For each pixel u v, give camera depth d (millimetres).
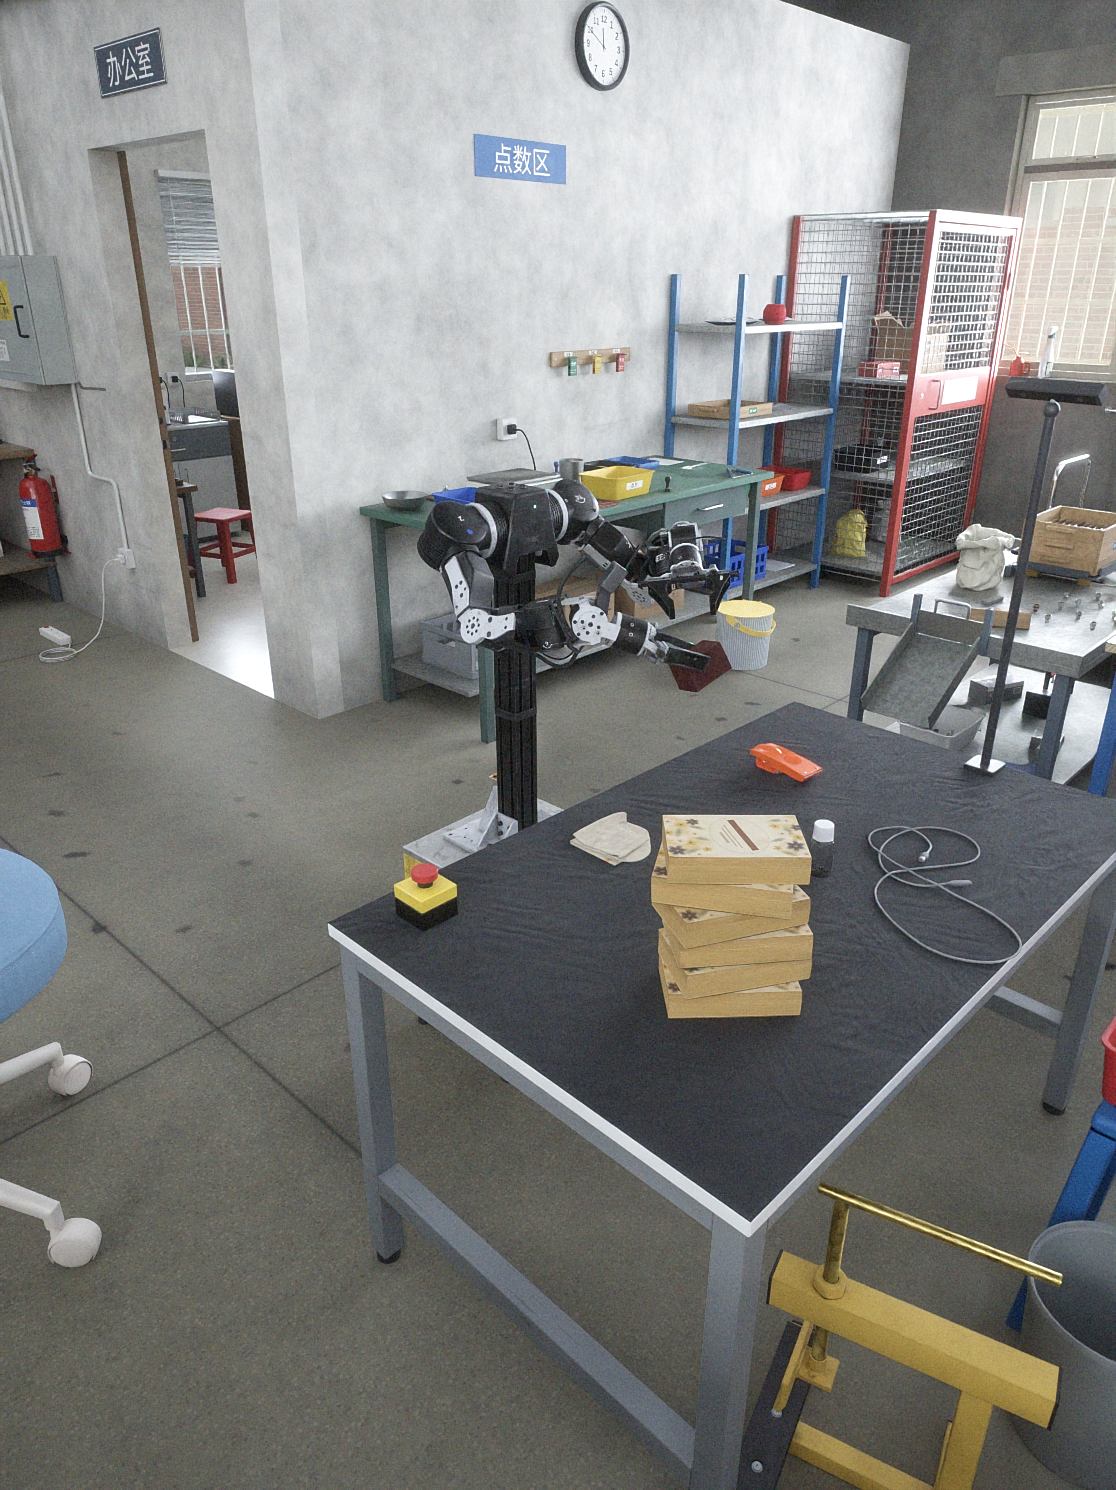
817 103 5286
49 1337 1699
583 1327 1720
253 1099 2195
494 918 1568
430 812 3378
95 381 4536
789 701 4280
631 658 4758
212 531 6782
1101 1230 1556
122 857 3108
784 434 5844
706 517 4484
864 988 1417
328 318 3618
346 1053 2326
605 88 4191
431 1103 2186
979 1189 1985
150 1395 1612
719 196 4939
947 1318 1737
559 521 1987
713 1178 1116
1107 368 5648
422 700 4274
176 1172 2015
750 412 5021
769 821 1345
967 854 1749
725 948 1314
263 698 4287
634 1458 1529
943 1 5566
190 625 4908
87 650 4829
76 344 4555
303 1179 2000
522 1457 1530
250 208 3396
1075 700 3886
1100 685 4465
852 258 5929
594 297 4527
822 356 5992
